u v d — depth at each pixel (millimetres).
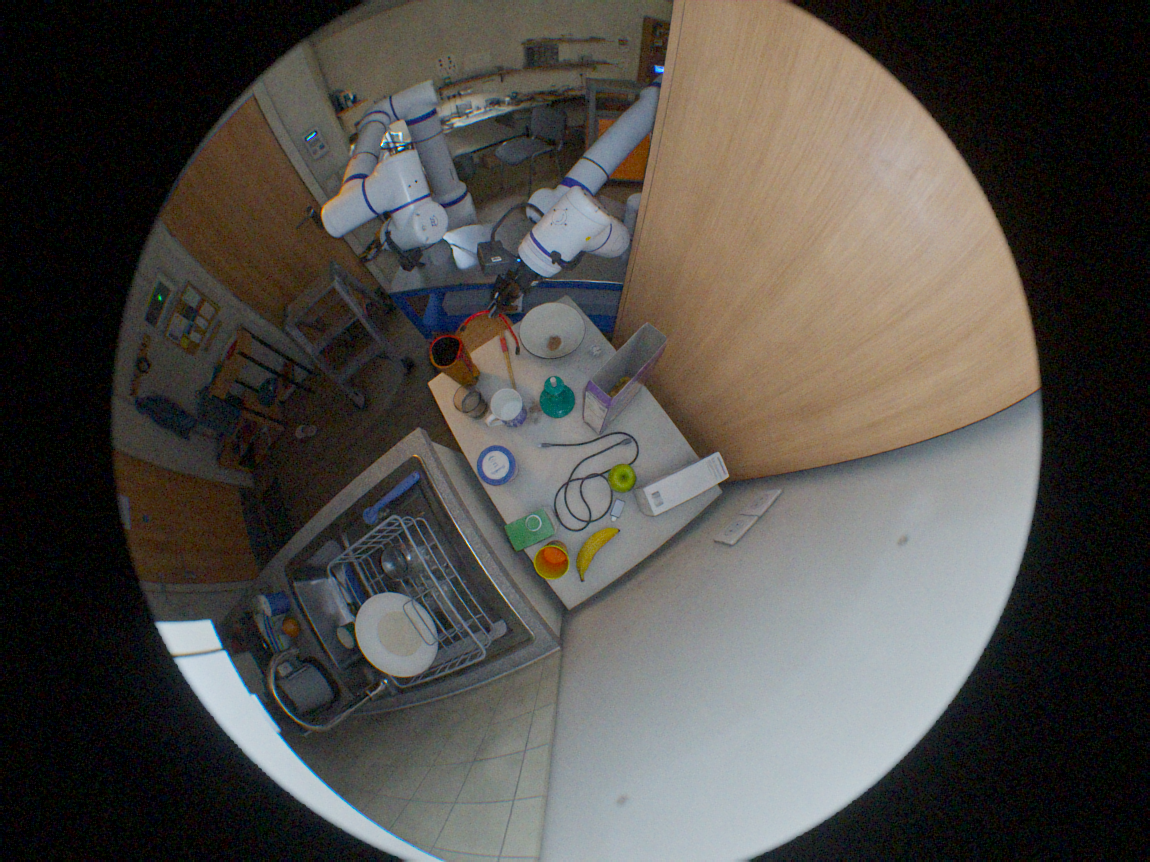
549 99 1635
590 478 755
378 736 258
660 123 259
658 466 768
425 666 388
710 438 747
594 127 1494
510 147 1692
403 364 1554
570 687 342
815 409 364
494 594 527
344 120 913
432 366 1657
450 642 496
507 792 118
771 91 104
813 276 250
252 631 368
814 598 206
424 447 610
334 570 650
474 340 1198
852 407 289
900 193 73
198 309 467
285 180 523
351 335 1711
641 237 500
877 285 170
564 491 753
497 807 90
